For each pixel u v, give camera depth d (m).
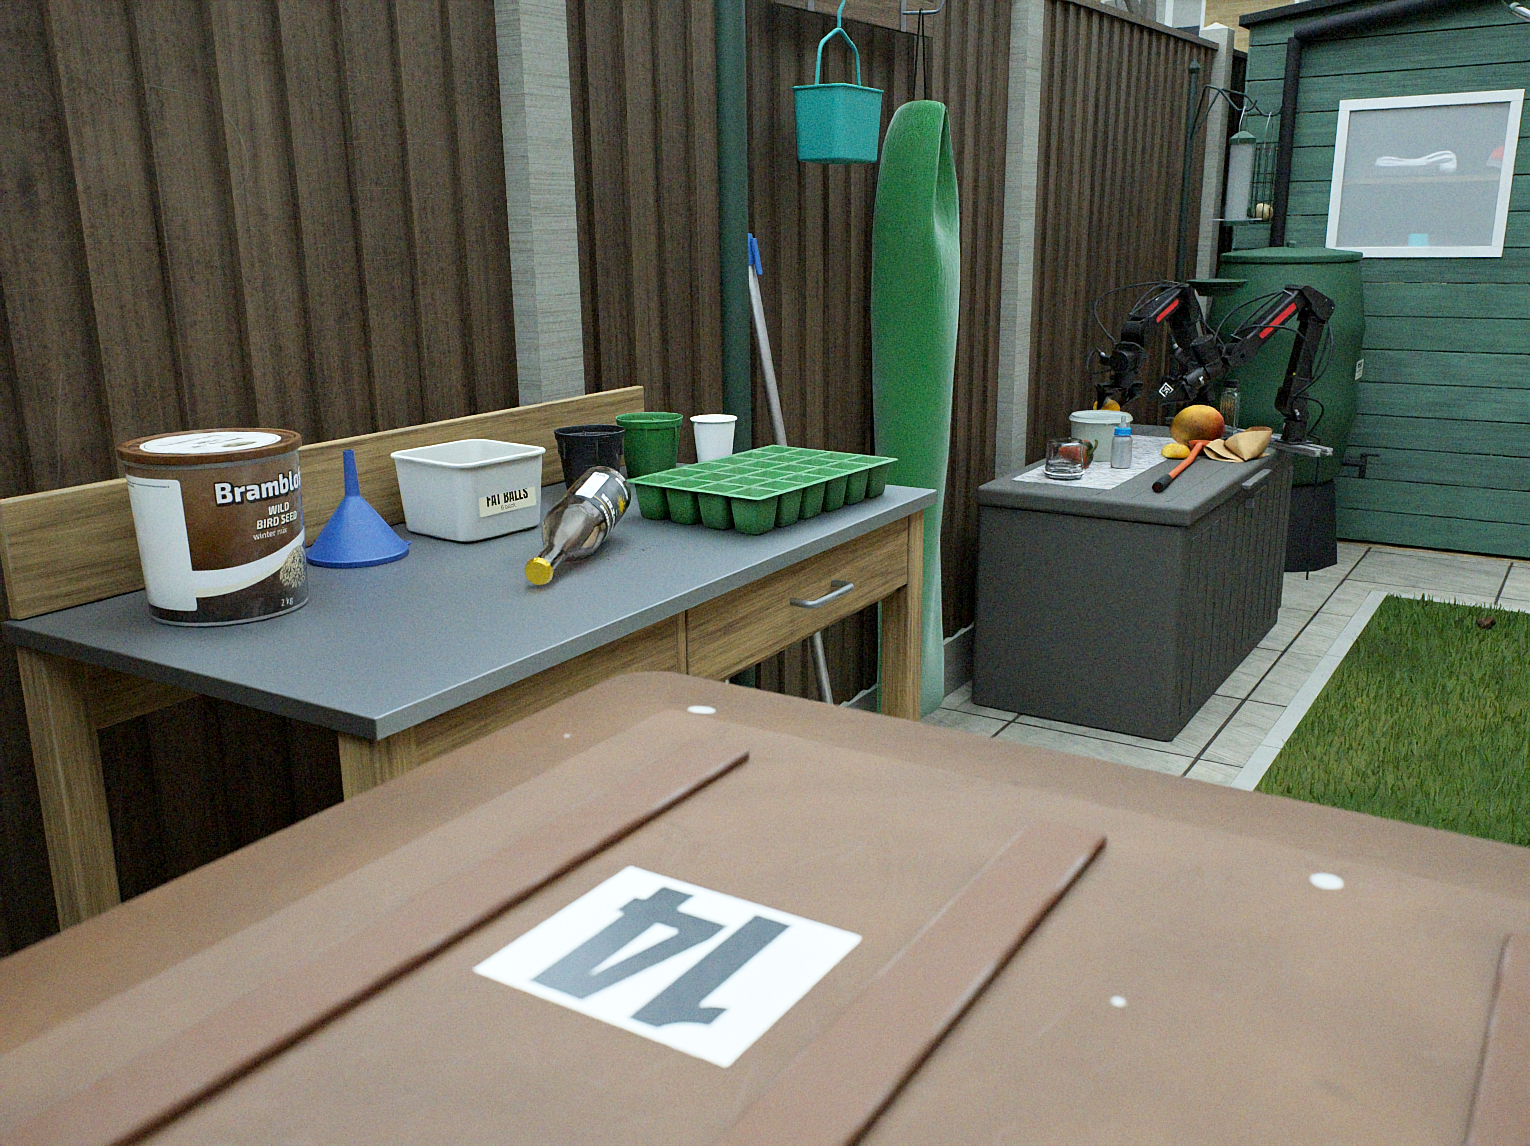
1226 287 4.111
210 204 1.583
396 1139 0.331
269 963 0.409
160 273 1.544
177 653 1.240
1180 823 0.493
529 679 1.253
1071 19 3.724
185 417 1.584
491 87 1.938
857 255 2.888
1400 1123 0.333
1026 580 3.350
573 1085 0.350
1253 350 3.660
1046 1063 0.357
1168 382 3.726
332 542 1.542
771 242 2.606
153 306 1.540
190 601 1.310
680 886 0.451
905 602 1.927
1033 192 3.569
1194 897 0.441
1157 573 3.168
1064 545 3.276
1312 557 4.738
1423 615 4.227
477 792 0.533
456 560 1.560
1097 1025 0.373
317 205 1.700
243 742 1.708
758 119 2.502
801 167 2.660
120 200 1.489
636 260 2.247
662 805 0.506
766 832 0.490
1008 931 0.413
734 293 2.225
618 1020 0.377
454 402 1.947
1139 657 3.238
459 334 1.943
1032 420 3.890
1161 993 0.388
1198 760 3.150
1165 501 3.151
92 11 1.439
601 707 0.635
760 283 2.577
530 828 0.496
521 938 0.421
